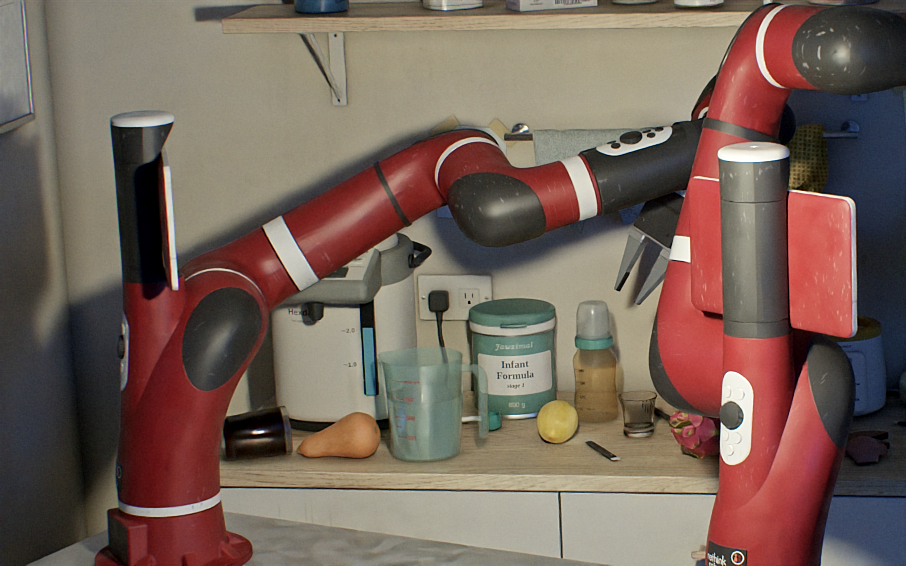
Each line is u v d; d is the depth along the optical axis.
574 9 3.867
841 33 3.093
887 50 3.102
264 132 4.125
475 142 3.618
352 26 3.859
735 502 3.036
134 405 3.439
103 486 4.301
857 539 3.633
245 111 4.122
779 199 2.975
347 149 4.110
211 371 3.409
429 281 4.130
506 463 3.741
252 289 3.494
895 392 4.048
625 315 4.102
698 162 3.230
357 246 3.648
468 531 3.717
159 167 3.332
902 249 4.012
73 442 4.257
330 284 3.779
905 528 3.619
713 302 3.106
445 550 3.530
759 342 3.001
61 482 4.206
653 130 3.596
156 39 4.117
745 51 3.208
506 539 3.711
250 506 3.759
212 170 4.152
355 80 4.083
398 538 3.589
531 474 3.683
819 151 3.927
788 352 3.022
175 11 4.102
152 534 3.453
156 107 4.142
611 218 4.071
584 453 3.779
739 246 2.982
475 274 4.124
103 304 4.230
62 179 4.193
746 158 2.955
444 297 4.108
